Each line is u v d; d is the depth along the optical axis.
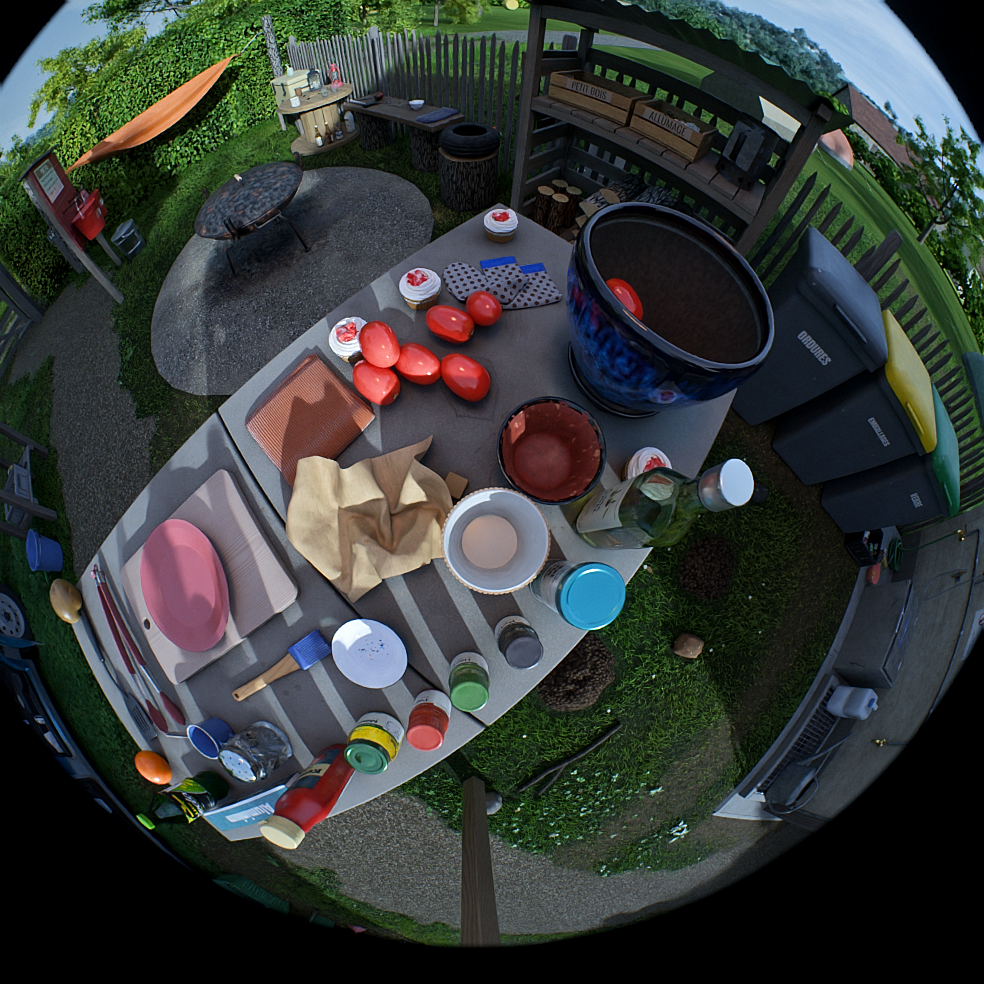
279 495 0.414
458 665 0.288
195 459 0.427
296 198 2.113
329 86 2.266
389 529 0.384
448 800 0.647
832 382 0.832
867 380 0.715
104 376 1.432
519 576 0.305
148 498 0.388
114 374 1.440
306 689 0.295
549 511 0.418
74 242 1.069
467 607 0.363
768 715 0.677
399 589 0.370
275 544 0.384
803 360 0.912
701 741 0.700
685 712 0.792
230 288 1.711
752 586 1.035
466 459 0.447
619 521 0.271
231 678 0.282
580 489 0.363
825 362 0.824
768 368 1.085
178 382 1.424
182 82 1.811
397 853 0.420
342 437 0.438
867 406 0.715
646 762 0.694
